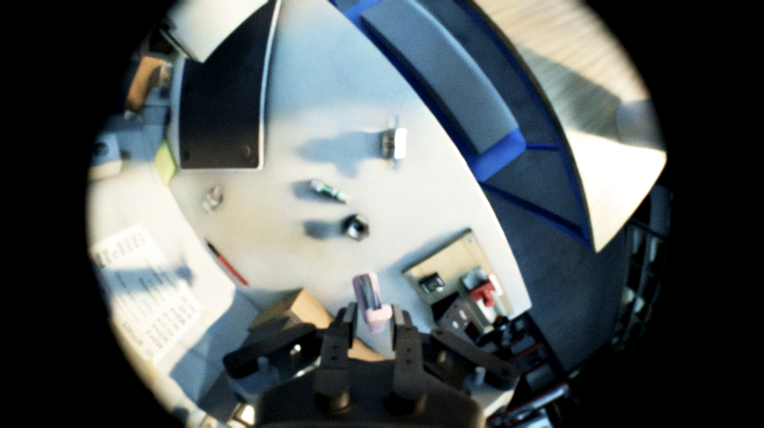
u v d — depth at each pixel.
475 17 0.192
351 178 0.251
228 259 0.314
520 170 1.034
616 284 1.209
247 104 0.210
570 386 1.642
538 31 0.163
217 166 0.239
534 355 0.878
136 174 0.217
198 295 0.255
